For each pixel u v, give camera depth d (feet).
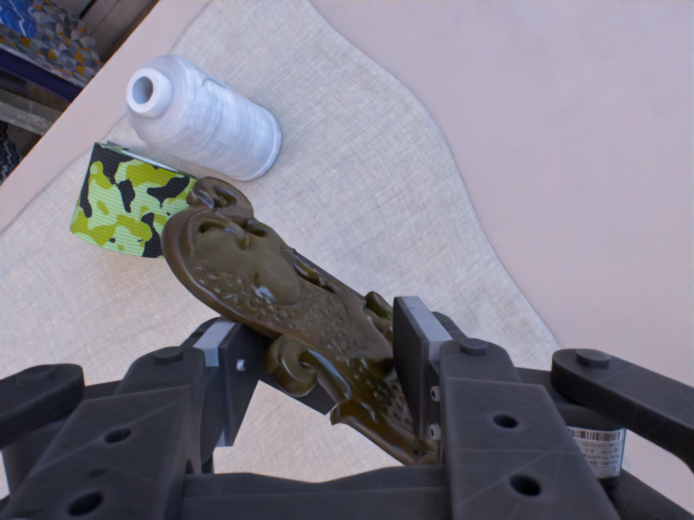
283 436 0.733
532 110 0.596
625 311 0.551
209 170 0.800
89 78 3.586
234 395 0.268
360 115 0.688
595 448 0.200
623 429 0.199
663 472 0.533
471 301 0.618
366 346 0.375
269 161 0.731
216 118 0.578
